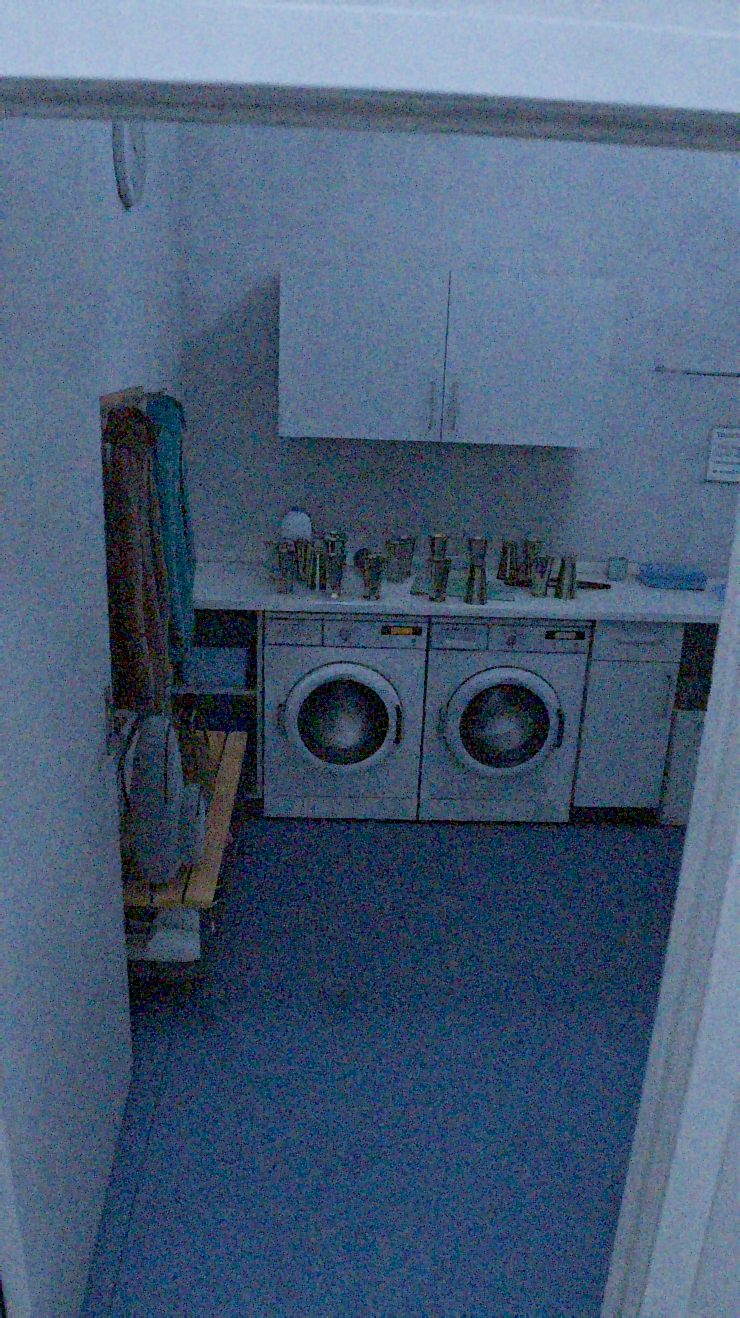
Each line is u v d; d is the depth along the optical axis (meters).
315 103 0.874
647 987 2.890
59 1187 1.672
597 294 3.443
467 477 3.976
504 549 3.884
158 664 2.610
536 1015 2.754
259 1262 1.966
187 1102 2.385
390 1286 1.925
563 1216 2.101
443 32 0.823
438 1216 2.092
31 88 0.840
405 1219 2.082
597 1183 2.190
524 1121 2.367
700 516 4.056
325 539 3.812
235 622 3.971
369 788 3.767
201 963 2.574
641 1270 1.324
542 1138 2.316
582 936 3.135
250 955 2.974
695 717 3.727
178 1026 2.651
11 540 1.367
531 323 3.469
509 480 3.985
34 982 1.514
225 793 3.019
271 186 3.606
